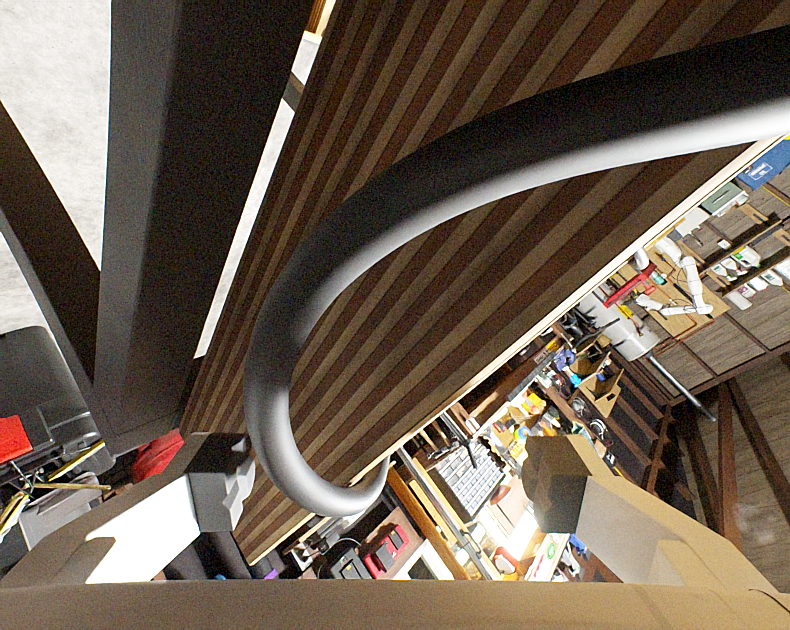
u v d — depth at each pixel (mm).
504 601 55
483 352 75
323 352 107
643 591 57
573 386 4778
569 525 95
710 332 5250
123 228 104
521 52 59
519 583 58
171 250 104
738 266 4932
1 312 809
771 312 4848
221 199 101
